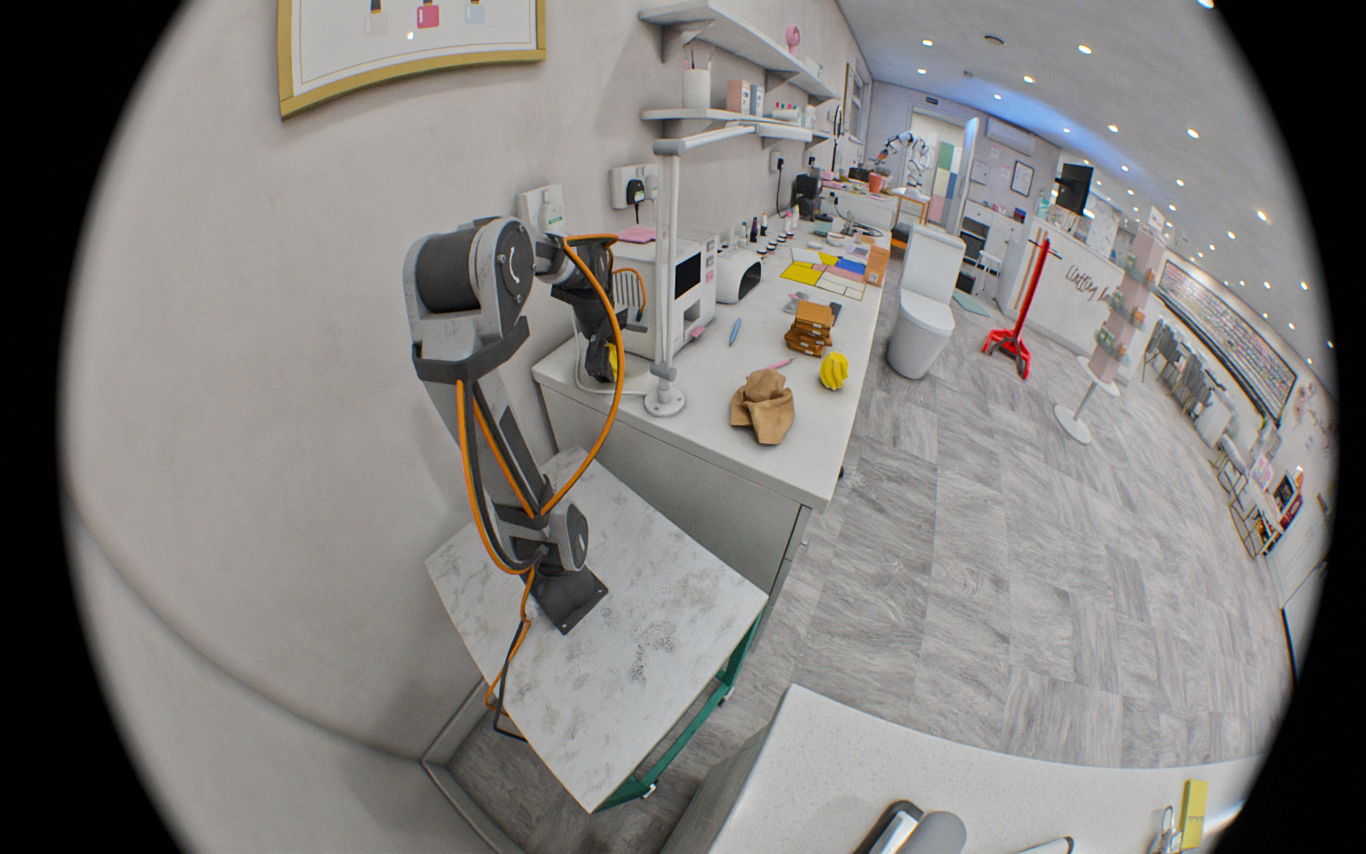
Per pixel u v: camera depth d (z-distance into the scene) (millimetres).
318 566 363
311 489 345
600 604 470
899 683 909
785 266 1146
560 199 605
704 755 805
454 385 218
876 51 2561
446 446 589
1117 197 2928
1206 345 1930
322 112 195
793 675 967
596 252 437
